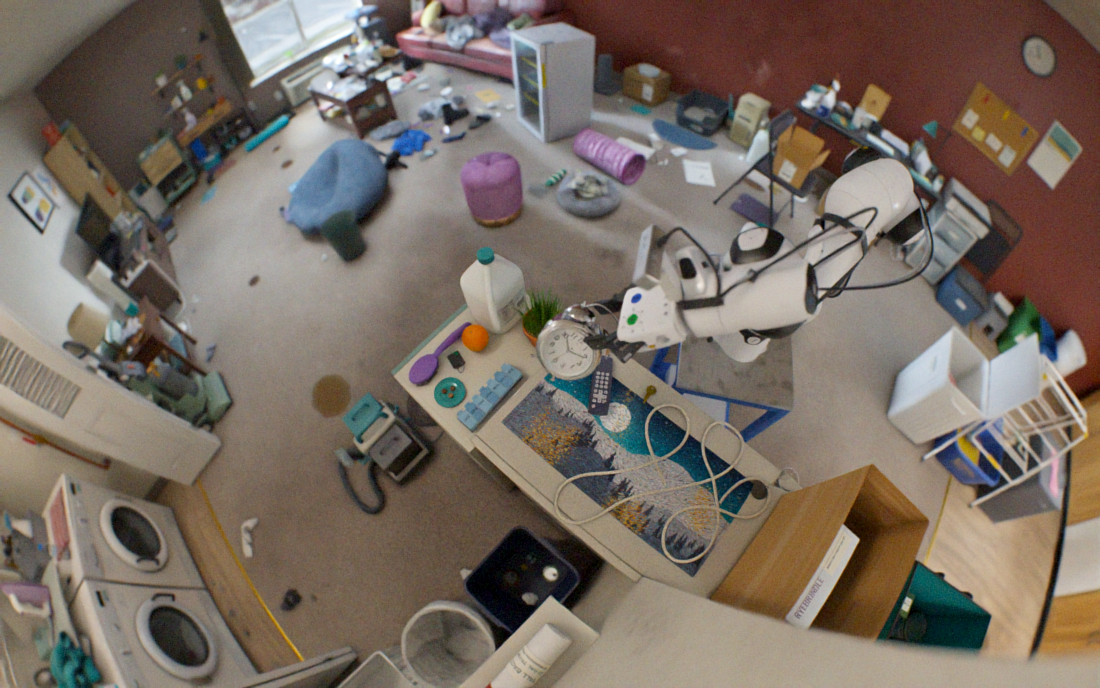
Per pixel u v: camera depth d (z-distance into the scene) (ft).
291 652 4.275
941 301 7.027
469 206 7.742
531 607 4.832
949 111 5.045
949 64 4.263
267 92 11.256
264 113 11.779
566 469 2.830
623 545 2.566
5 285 1.940
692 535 2.571
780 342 3.777
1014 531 4.323
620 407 3.042
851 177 1.586
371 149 8.051
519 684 1.819
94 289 5.015
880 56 5.510
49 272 3.342
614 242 7.817
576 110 9.015
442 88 11.609
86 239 4.475
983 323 6.614
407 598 4.867
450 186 8.816
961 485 5.076
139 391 4.407
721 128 10.095
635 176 8.711
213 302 7.542
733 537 2.545
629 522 2.638
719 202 8.438
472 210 7.768
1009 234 5.341
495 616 3.782
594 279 7.381
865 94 6.274
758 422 4.022
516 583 4.952
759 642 0.758
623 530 2.615
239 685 2.150
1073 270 3.994
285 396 6.370
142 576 3.269
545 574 4.970
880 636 1.367
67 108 4.344
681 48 9.200
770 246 1.553
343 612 4.695
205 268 8.142
